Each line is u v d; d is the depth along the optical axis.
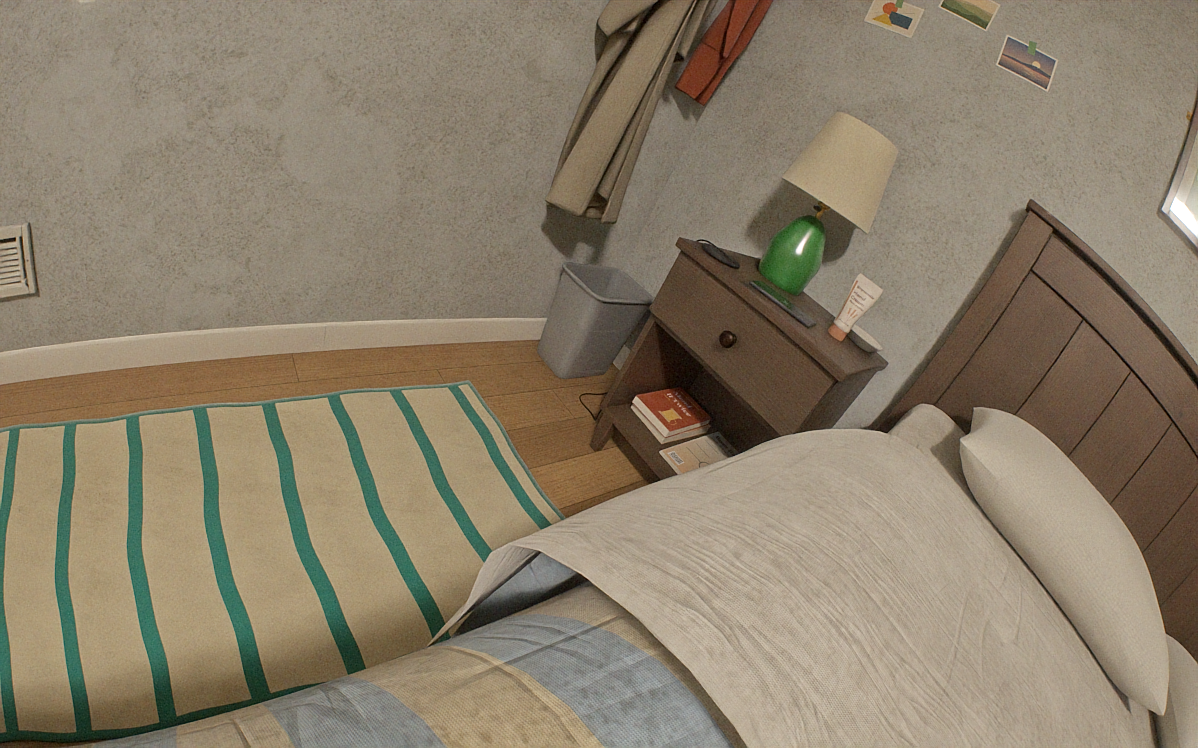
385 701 0.143
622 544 0.185
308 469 0.846
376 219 0.992
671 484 0.272
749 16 1.009
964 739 0.138
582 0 0.882
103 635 0.400
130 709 0.354
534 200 1.231
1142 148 0.483
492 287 1.355
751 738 0.123
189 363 0.867
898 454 0.353
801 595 0.172
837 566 0.193
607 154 1.062
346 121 0.794
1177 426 0.486
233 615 0.566
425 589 0.780
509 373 1.403
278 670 0.542
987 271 0.850
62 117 0.372
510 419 1.248
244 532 0.679
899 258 1.005
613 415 1.212
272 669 0.538
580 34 0.948
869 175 0.847
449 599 0.785
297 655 0.577
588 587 0.256
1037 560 0.459
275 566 0.668
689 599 0.158
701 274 0.965
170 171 0.610
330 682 0.172
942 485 0.342
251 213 0.786
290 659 0.566
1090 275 0.630
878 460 0.330
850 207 0.877
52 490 0.474
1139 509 0.561
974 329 0.845
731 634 0.148
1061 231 0.658
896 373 1.045
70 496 0.497
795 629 0.157
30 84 0.275
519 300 1.457
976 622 0.222
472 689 0.152
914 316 0.997
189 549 0.596
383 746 0.118
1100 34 0.465
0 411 0.459
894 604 0.187
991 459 0.507
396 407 1.087
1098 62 0.502
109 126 0.462
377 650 0.651
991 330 0.826
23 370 0.530
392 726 0.128
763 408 0.896
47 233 0.464
